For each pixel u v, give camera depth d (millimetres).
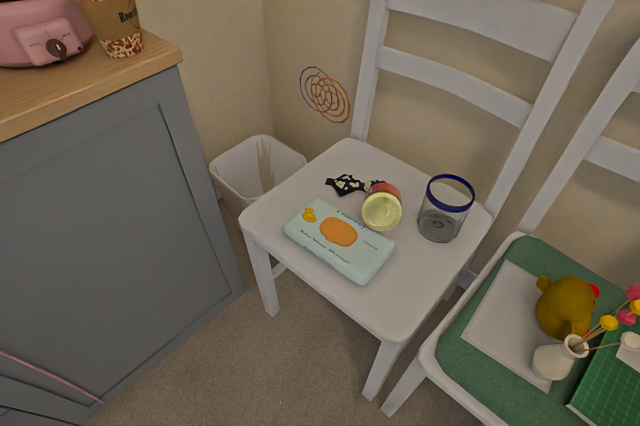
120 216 564
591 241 725
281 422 871
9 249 450
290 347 1004
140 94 475
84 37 460
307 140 1289
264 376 948
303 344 1010
